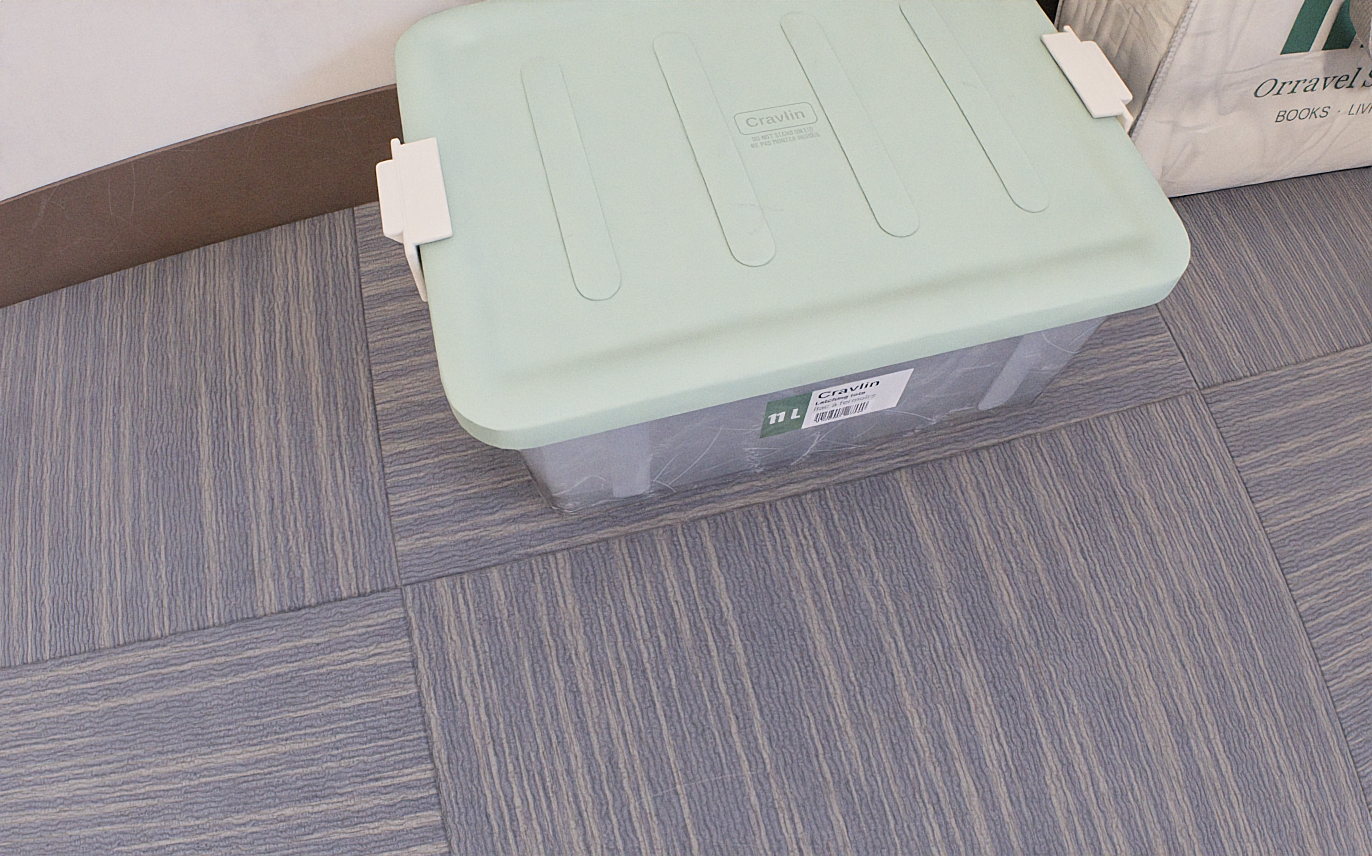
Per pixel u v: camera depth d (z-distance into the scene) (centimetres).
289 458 59.9
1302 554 55.3
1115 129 49.0
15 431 61.3
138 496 59.0
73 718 52.6
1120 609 54.4
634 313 44.7
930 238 46.2
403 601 55.8
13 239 60.7
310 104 59.8
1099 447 59.0
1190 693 52.0
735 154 48.5
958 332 43.9
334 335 63.8
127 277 66.7
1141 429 59.5
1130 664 52.9
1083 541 56.4
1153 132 57.3
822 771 51.1
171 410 61.7
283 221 67.7
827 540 56.9
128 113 55.7
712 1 54.0
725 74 51.2
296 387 62.1
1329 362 61.4
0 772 50.9
